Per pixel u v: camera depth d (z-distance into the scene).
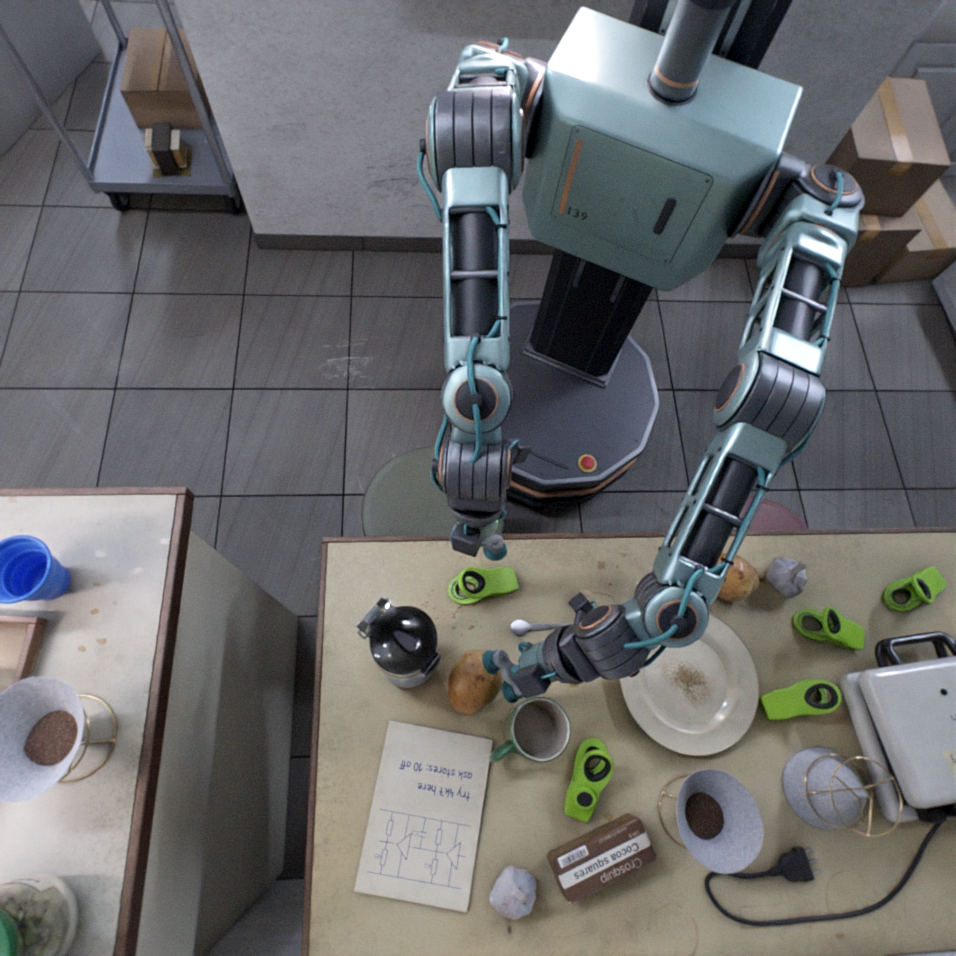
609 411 1.683
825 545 1.061
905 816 0.884
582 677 0.766
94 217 2.091
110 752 0.737
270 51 1.487
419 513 1.321
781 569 0.997
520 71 0.843
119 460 1.798
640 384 1.720
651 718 0.925
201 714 0.943
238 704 1.131
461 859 0.852
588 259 1.063
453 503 0.722
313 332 1.996
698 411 1.998
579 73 0.843
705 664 0.970
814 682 0.930
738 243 2.166
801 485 1.932
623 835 0.837
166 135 1.921
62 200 2.106
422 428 1.905
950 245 2.103
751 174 0.832
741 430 0.701
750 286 2.193
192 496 0.880
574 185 0.943
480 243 0.643
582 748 0.910
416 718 0.916
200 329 1.970
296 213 1.961
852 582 1.041
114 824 0.713
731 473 0.713
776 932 0.854
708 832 0.848
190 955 0.891
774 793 0.916
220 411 1.876
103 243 2.057
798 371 0.702
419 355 1.995
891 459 1.989
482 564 1.005
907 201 1.921
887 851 0.900
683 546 0.707
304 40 1.466
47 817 0.711
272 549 1.740
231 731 1.089
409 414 1.919
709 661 0.972
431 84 1.580
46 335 1.922
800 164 0.855
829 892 0.876
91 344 1.923
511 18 1.438
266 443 1.850
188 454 1.821
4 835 0.701
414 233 2.061
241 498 1.785
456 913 0.834
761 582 1.029
